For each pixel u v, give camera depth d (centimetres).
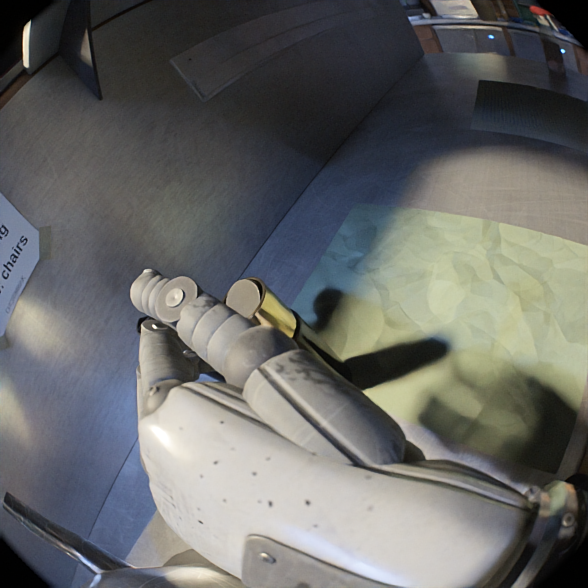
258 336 6.1
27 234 17.0
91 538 23.2
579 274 15.5
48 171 17.1
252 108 31.5
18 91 10.1
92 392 25.4
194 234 31.4
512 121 28.7
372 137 42.5
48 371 21.0
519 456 12.4
